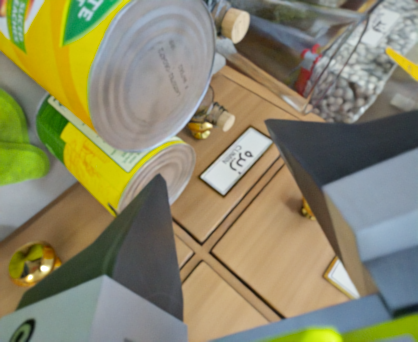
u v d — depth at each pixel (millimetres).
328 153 56
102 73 86
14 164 177
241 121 282
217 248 213
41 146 197
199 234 219
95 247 77
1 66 145
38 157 193
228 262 207
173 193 207
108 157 149
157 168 159
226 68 332
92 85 86
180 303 84
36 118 177
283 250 211
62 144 166
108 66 87
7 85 154
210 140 269
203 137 268
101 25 80
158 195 104
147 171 152
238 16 127
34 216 233
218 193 236
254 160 255
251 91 311
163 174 172
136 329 61
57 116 167
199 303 192
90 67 82
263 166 252
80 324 52
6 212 209
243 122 281
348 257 54
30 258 179
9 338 60
